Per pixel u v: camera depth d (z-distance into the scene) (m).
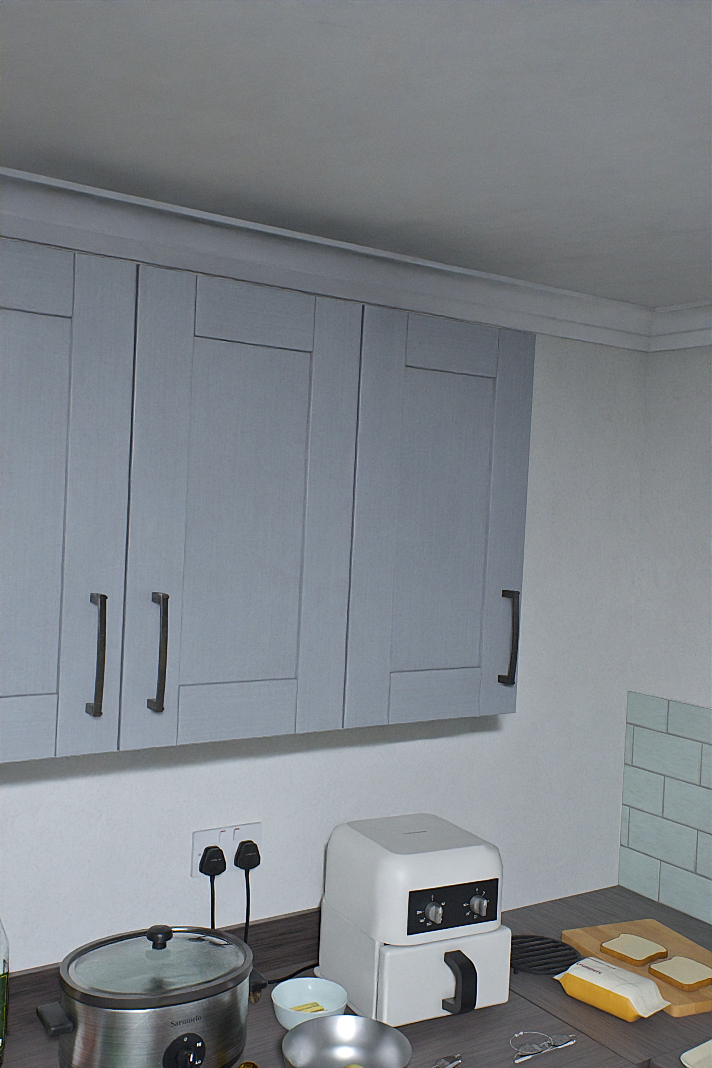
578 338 2.503
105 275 1.533
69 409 1.516
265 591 1.721
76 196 1.774
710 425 2.502
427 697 1.909
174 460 1.608
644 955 2.191
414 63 1.209
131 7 1.109
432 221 1.864
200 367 1.635
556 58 1.180
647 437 2.653
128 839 1.945
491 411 1.971
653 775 2.608
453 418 1.921
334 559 1.780
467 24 1.108
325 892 2.048
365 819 2.087
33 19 1.150
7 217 1.746
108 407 1.546
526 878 2.518
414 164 1.561
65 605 1.525
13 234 1.761
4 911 1.826
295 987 1.939
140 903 1.966
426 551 1.903
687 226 1.826
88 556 1.540
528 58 1.183
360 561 1.810
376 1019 1.863
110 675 1.569
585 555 2.573
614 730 2.663
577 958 2.203
